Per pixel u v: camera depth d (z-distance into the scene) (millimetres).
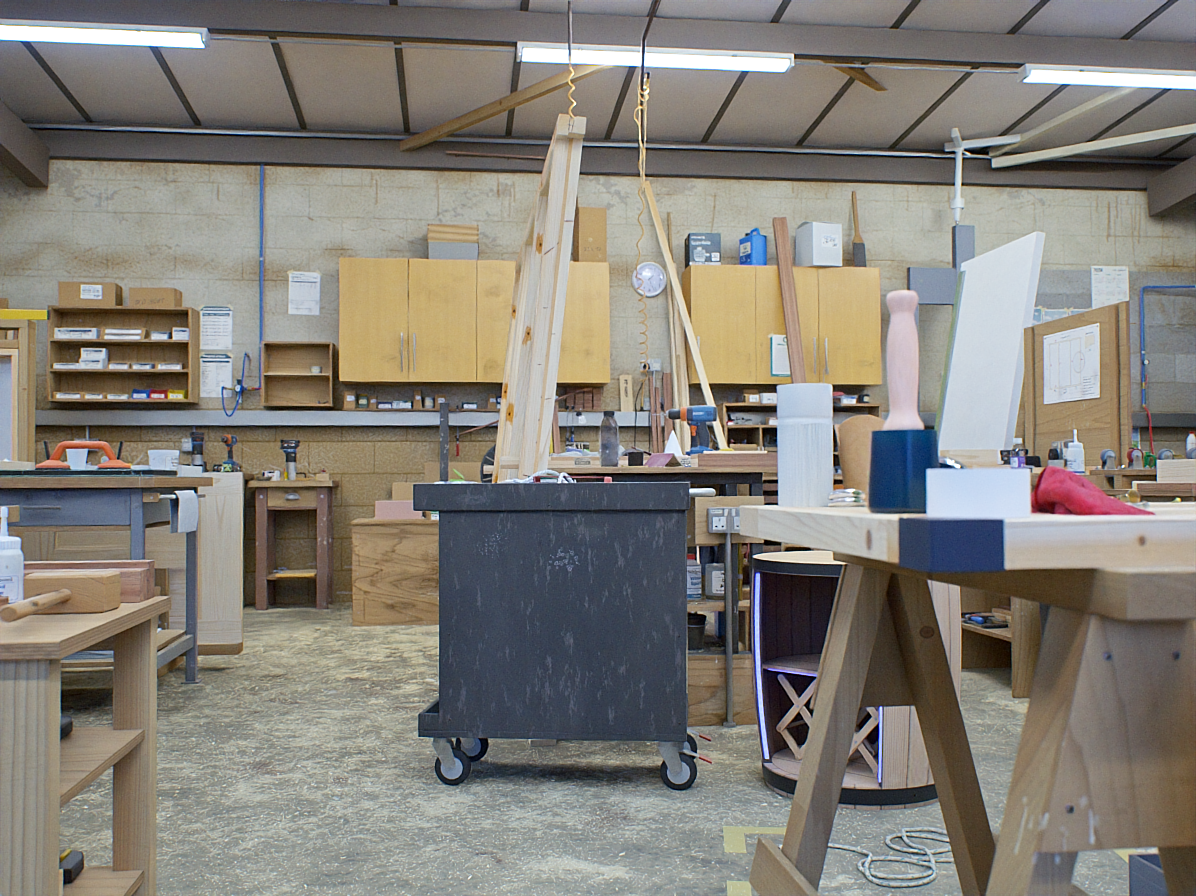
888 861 2424
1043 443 4858
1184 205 8204
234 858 2464
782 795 2936
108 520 3843
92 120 7583
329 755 3392
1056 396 4757
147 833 2022
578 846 2534
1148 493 3346
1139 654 1048
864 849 2503
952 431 5635
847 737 1621
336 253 7796
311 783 3077
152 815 2041
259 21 5982
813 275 7885
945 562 1016
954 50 6464
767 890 1605
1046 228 8452
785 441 1615
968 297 5724
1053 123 7619
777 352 7837
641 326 8049
